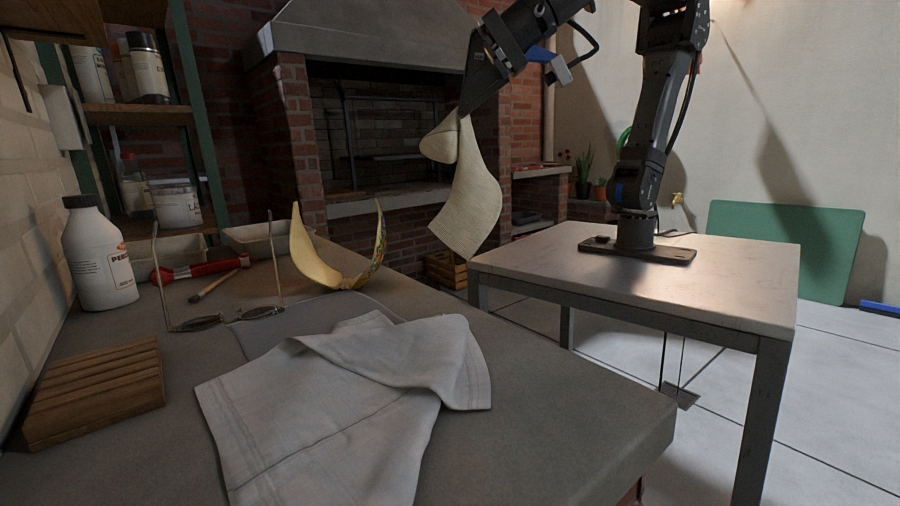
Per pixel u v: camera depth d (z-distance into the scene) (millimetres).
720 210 2808
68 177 845
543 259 679
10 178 485
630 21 3106
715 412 1538
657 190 656
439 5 2353
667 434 334
